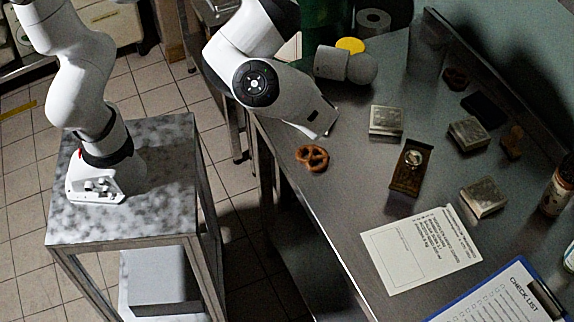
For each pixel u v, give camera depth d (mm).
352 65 1254
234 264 1982
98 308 1470
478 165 1135
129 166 1227
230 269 1969
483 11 1233
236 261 1990
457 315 909
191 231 1191
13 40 2577
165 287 1654
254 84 747
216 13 1730
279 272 1958
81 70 986
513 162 1136
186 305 1644
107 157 1160
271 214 1769
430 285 958
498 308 911
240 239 2052
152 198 1253
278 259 1991
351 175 1130
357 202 1085
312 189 1110
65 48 931
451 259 988
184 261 1714
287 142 1194
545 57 1078
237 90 753
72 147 1368
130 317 1689
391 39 1423
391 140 1189
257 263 1982
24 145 2412
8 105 2610
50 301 1878
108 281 1940
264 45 794
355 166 1145
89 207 1240
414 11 1539
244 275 1951
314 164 1152
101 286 1926
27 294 1893
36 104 2596
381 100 1271
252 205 2152
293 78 781
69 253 1212
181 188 1270
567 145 1104
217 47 799
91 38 987
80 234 1190
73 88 957
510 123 1213
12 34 2424
